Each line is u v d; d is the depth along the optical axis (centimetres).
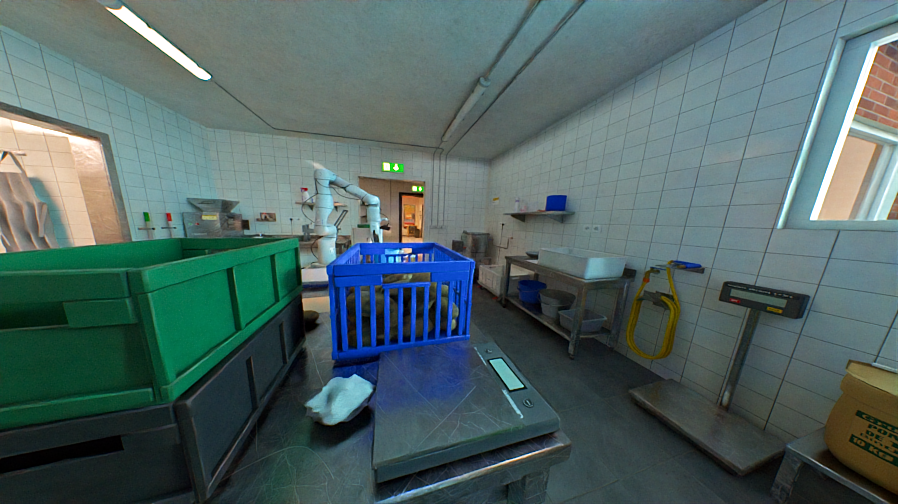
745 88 104.0
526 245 269.6
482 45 126.5
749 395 103.4
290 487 23.4
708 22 108.8
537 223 249.5
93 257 27.7
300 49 133.0
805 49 89.1
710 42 115.2
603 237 173.1
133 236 182.1
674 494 76.9
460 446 25.8
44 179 163.5
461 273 47.1
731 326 108.7
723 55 110.8
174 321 19.5
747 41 103.4
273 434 29.1
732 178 108.1
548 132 231.7
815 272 87.3
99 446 26.2
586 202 187.8
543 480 31.0
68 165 165.4
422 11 106.8
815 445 73.6
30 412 16.3
